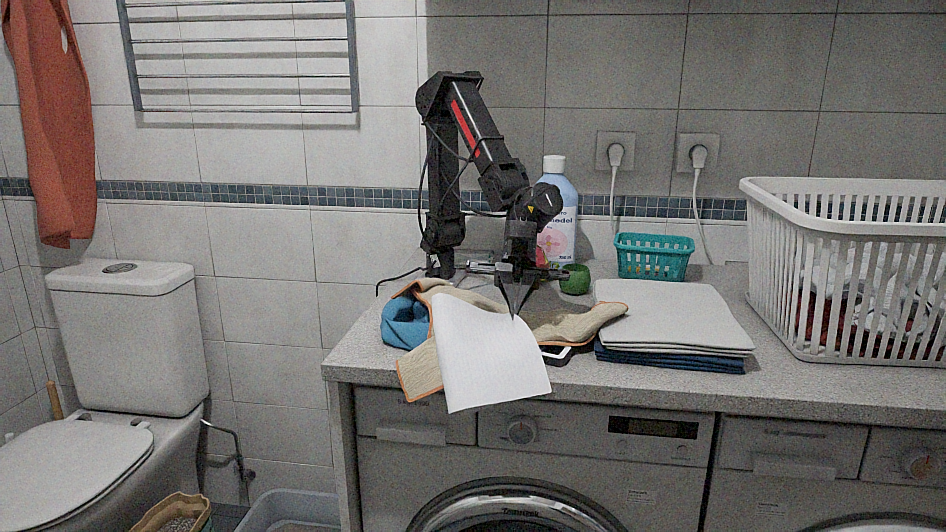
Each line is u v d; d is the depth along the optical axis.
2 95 1.616
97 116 1.592
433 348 0.949
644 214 1.450
